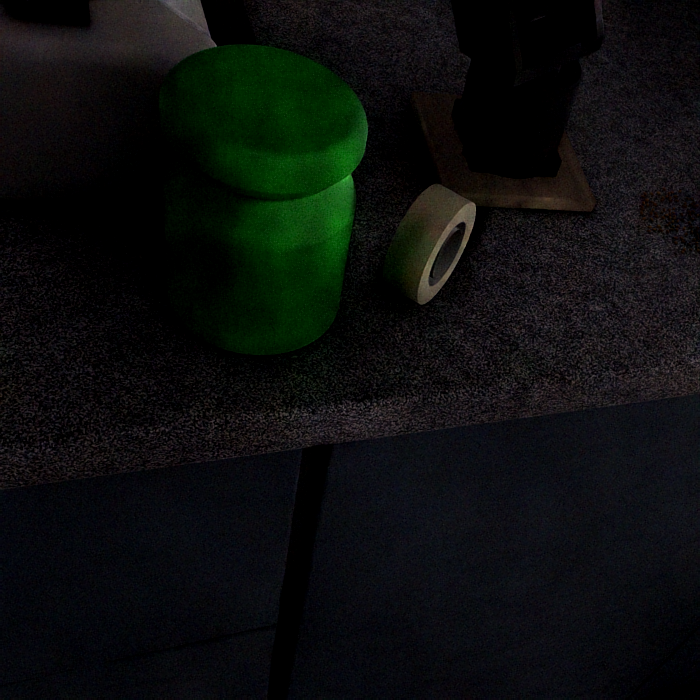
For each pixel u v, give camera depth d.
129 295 0.394
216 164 0.316
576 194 0.521
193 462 0.385
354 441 0.461
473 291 0.460
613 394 0.469
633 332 0.477
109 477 0.412
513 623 0.780
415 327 0.433
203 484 0.444
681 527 0.739
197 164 0.319
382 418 0.409
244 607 0.568
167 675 0.608
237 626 0.586
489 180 0.505
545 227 0.509
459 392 0.418
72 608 0.493
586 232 0.517
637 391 0.475
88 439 0.349
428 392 0.411
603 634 0.908
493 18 0.436
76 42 0.356
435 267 0.441
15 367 0.357
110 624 0.523
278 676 0.736
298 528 0.553
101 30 0.364
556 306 0.472
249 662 0.641
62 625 0.504
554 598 0.767
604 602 0.825
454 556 0.622
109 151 0.393
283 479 0.466
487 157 0.500
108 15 0.371
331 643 0.668
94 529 0.441
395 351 0.420
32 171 0.388
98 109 0.376
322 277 0.376
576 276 0.491
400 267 0.410
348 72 0.543
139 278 0.402
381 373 0.410
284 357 0.399
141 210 0.427
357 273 0.444
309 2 0.577
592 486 0.611
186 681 0.628
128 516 0.442
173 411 0.366
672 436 0.594
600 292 0.489
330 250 0.367
